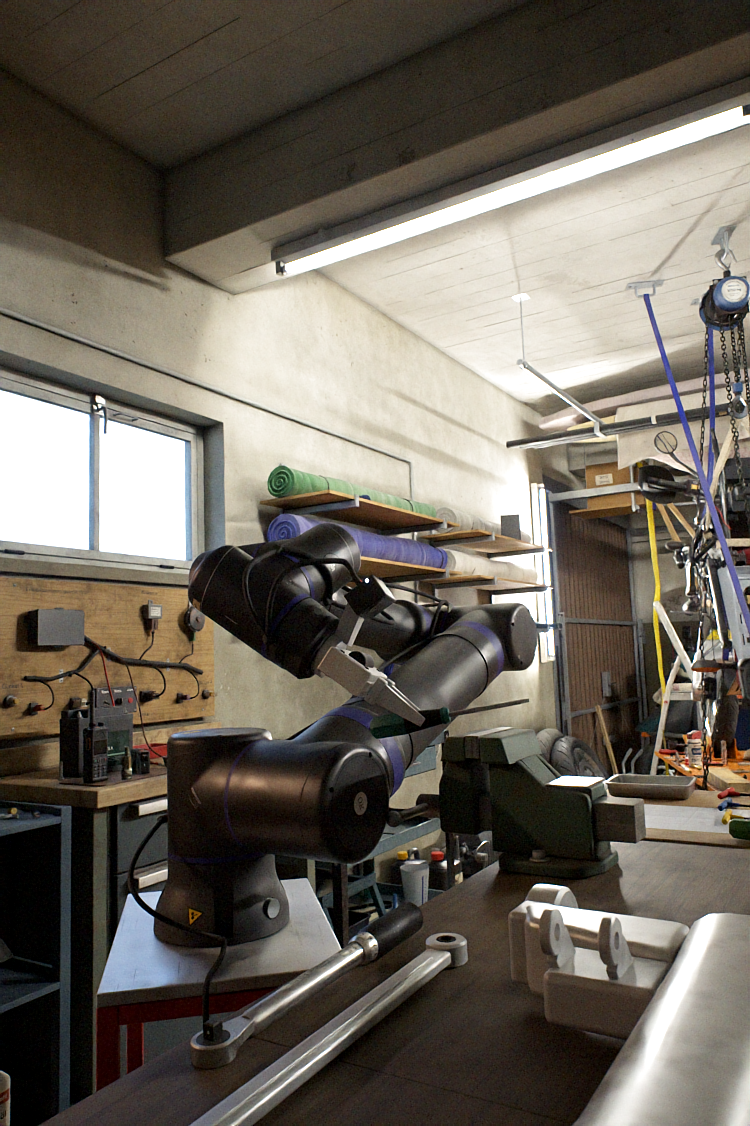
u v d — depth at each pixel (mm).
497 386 5448
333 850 1058
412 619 1602
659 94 2127
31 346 2401
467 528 4350
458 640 1489
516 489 5587
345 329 3891
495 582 4233
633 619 7828
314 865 2598
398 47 2375
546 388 5523
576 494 5935
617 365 5123
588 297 4116
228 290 3166
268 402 3337
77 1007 1944
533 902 689
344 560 1073
